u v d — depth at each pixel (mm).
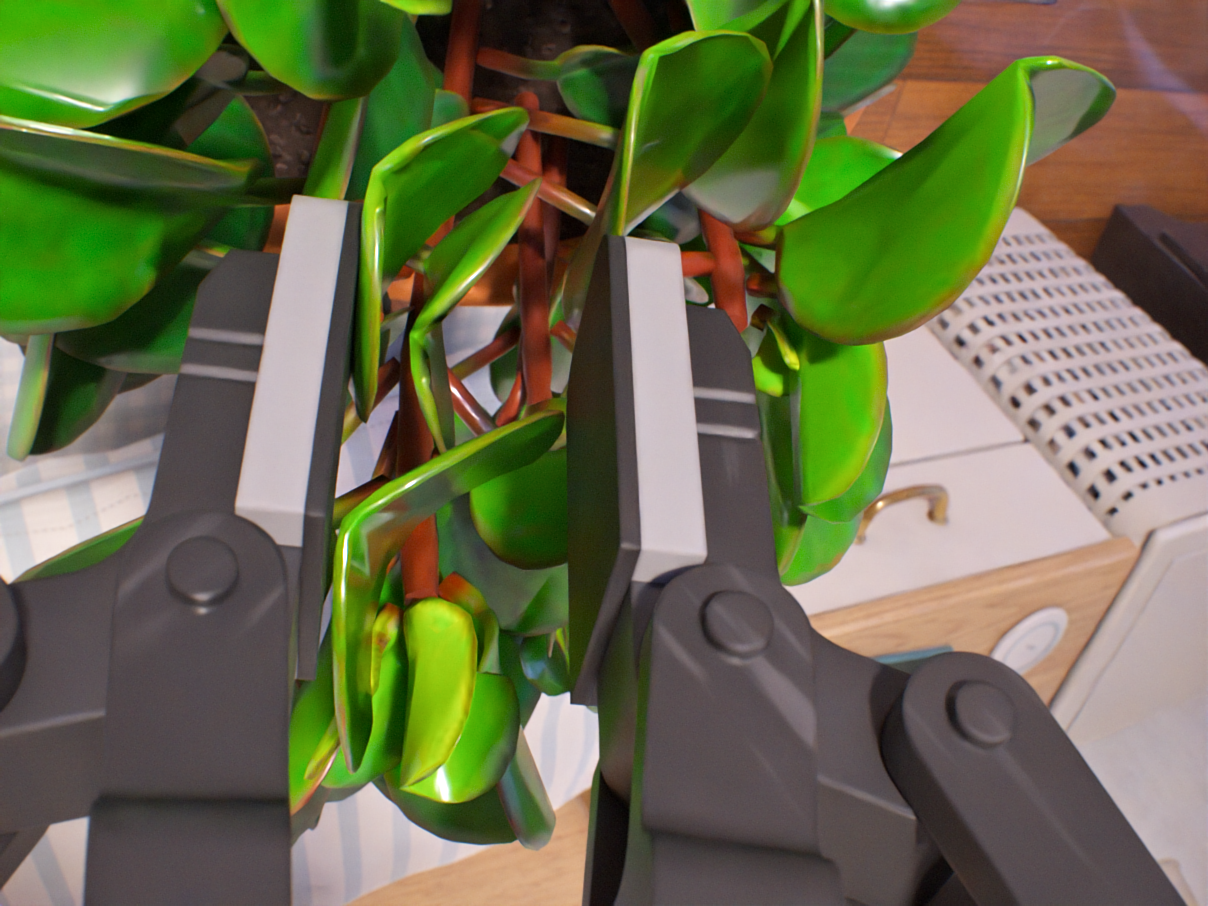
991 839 97
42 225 148
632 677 107
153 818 81
